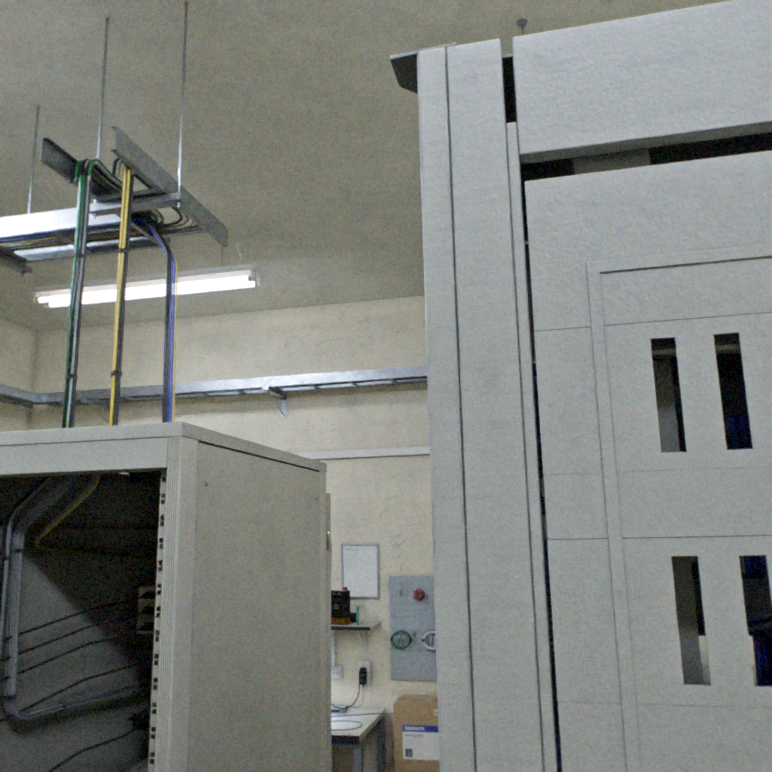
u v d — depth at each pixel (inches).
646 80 14.25
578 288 13.76
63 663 74.12
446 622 13.11
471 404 13.77
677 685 12.09
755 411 12.64
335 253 151.34
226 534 63.38
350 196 125.93
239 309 187.35
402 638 163.94
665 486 12.73
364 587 168.53
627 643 12.36
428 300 14.37
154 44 86.13
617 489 12.88
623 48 14.48
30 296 174.06
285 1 79.63
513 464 13.38
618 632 12.43
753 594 13.95
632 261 13.60
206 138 106.67
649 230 13.67
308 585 83.34
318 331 183.93
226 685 61.52
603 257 13.77
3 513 67.36
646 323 13.35
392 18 82.60
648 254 13.59
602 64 14.52
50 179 117.83
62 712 73.50
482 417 13.68
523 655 12.71
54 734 72.14
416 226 138.83
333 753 163.16
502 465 13.42
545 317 13.80
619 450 13.03
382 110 100.53
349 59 89.58
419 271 162.78
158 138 106.40
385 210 131.68
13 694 64.52
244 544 66.91
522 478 13.29
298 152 111.10
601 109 14.34
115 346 65.70
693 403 12.89
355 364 179.94
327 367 181.48
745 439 30.91
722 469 12.58
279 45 86.76
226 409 185.54
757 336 12.87
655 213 13.70
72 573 76.39
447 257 14.46
